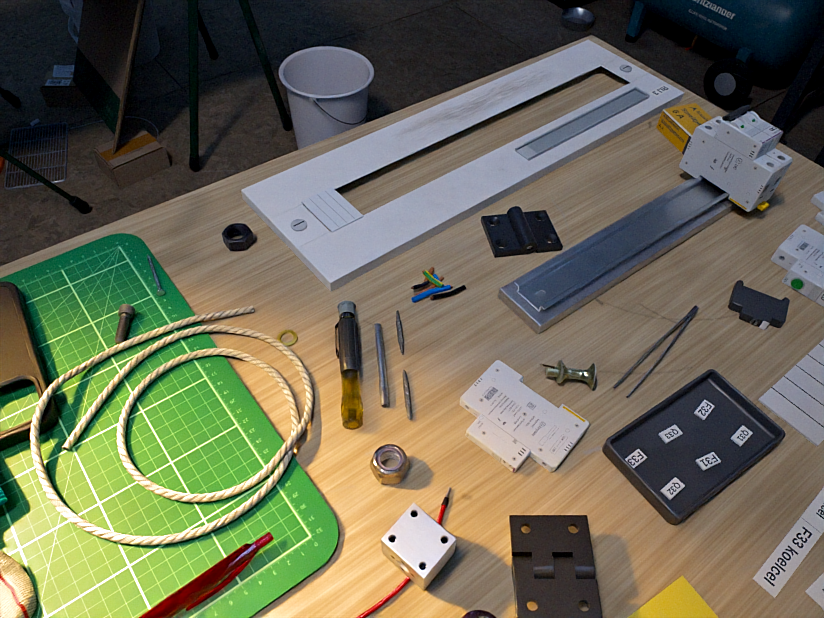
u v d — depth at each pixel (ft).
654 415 1.617
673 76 8.219
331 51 6.630
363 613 1.299
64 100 7.146
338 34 8.508
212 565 1.342
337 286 1.850
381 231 1.959
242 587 1.317
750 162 1.999
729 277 1.957
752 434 1.598
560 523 1.383
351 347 1.664
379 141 2.243
